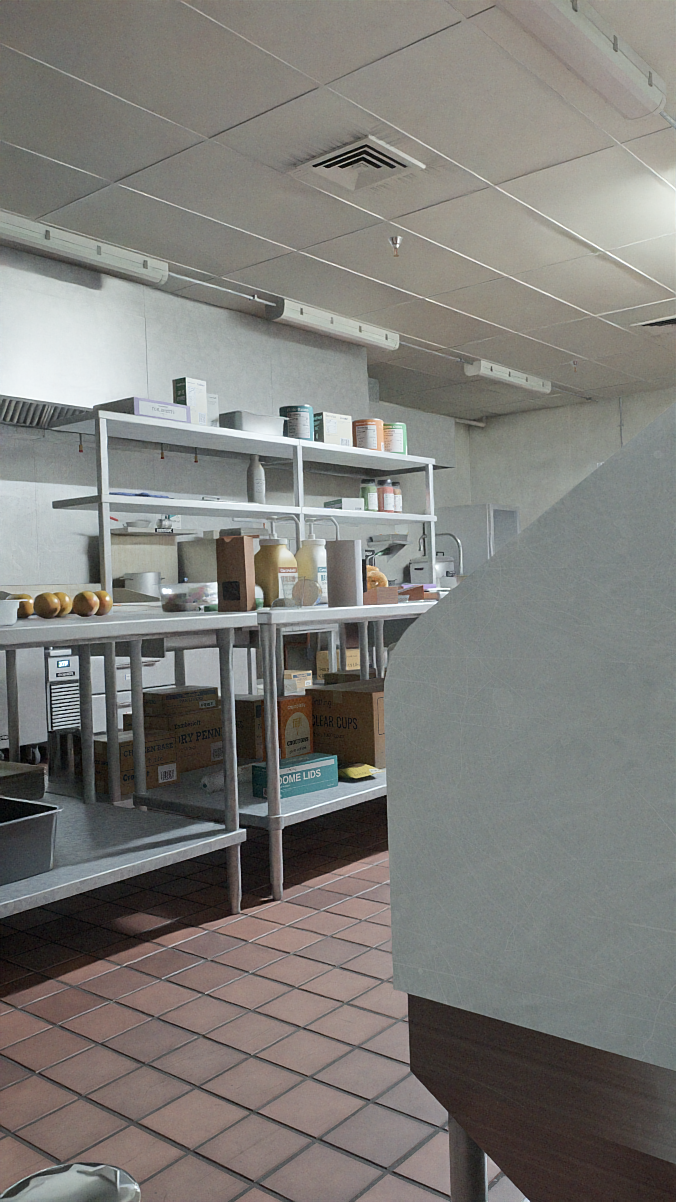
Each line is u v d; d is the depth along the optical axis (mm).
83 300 5393
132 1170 1627
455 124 3877
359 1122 1749
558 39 3097
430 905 385
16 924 2880
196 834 2873
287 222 4849
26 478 6503
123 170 4192
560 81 3570
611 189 4576
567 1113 357
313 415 4612
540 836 353
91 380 5419
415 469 9029
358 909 2908
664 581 321
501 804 363
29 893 2354
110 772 3504
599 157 4226
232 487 7998
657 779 325
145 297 5735
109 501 3473
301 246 5197
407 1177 1583
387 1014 2189
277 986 2364
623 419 9754
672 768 322
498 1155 386
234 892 2895
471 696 370
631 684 330
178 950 2629
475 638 368
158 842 2796
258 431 4197
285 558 3757
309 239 5096
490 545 9606
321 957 2539
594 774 339
